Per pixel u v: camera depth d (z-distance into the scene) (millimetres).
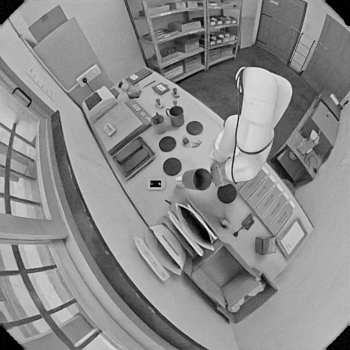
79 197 307
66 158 351
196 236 460
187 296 418
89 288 209
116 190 660
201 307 409
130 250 384
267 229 570
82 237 275
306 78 1726
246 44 2205
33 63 325
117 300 209
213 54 1840
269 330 220
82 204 300
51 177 304
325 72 1118
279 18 1055
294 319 180
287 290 362
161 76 959
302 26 764
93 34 889
